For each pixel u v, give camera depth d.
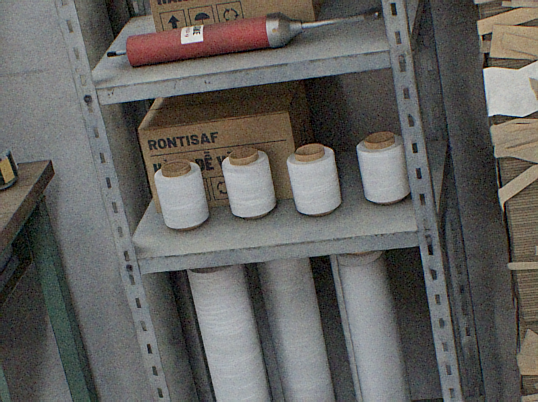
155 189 3.103
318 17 2.914
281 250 2.884
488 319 3.424
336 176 2.931
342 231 2.873
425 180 2.764
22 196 3.191
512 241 2.461
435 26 3.142
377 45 2.699
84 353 3.536
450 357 2.919
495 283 3.380
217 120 3.010
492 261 3.358
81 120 3.386
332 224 2.909
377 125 3.263
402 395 3.114
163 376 3.058
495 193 3.284
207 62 2.807
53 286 3.428
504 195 2.416
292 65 2.714
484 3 2.291
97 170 2.876
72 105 3.373
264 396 3.183
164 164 3.009
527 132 2.362
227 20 2.907
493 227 3.321
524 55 2.312
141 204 3.350
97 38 3.184
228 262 2.917
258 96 3.080
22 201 3.170
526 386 2.573
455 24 3.132
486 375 3.489
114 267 3.540
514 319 3.412
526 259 2.470
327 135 3.295
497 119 2.369
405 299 3.439
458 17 3.125
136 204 3.343
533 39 2.299
